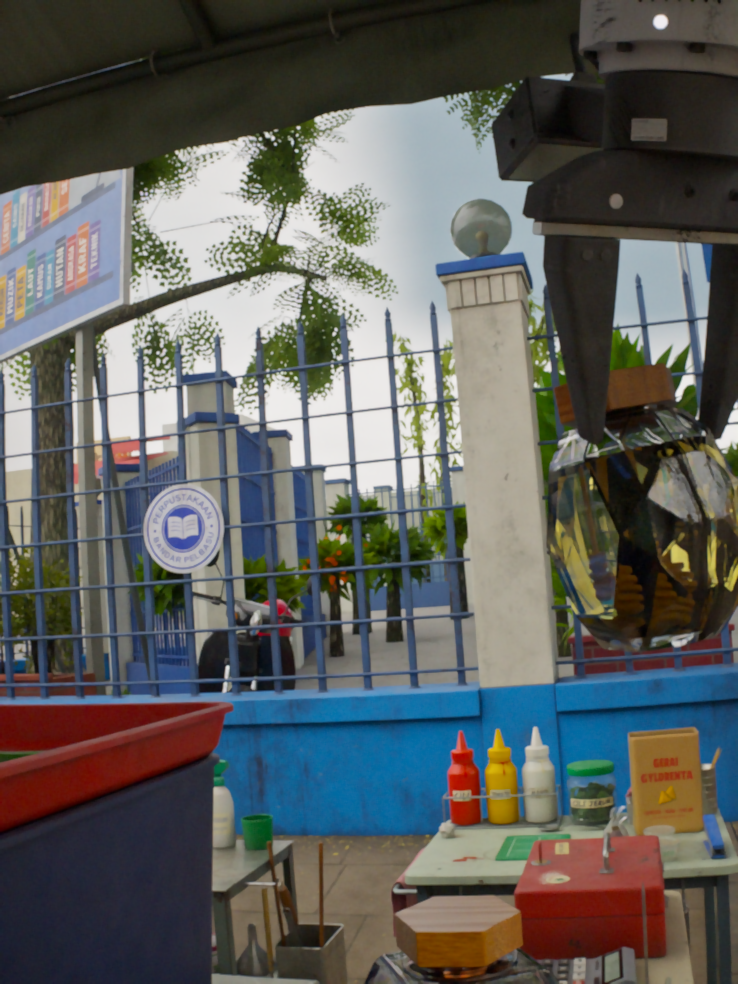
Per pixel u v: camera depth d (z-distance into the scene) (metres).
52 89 1.090
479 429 3.932
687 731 1.868
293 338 9.032
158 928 0.438
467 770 2.027
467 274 3.981
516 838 1.871
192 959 0.470
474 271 3.977
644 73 0.327
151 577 4.436
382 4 0.991
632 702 3.647
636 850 1.225
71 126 1.118
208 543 4.340
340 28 1.010
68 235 5.781
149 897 0.432
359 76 1.022
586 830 1.892
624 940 1.060
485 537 3.882
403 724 3.899
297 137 9.121
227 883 1.853
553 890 1.090
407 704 3.868
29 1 0.990
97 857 0.390
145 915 0.427
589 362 0.362
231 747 4.075
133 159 1.100
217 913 1.807
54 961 0.352
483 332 3.968
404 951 0.415
